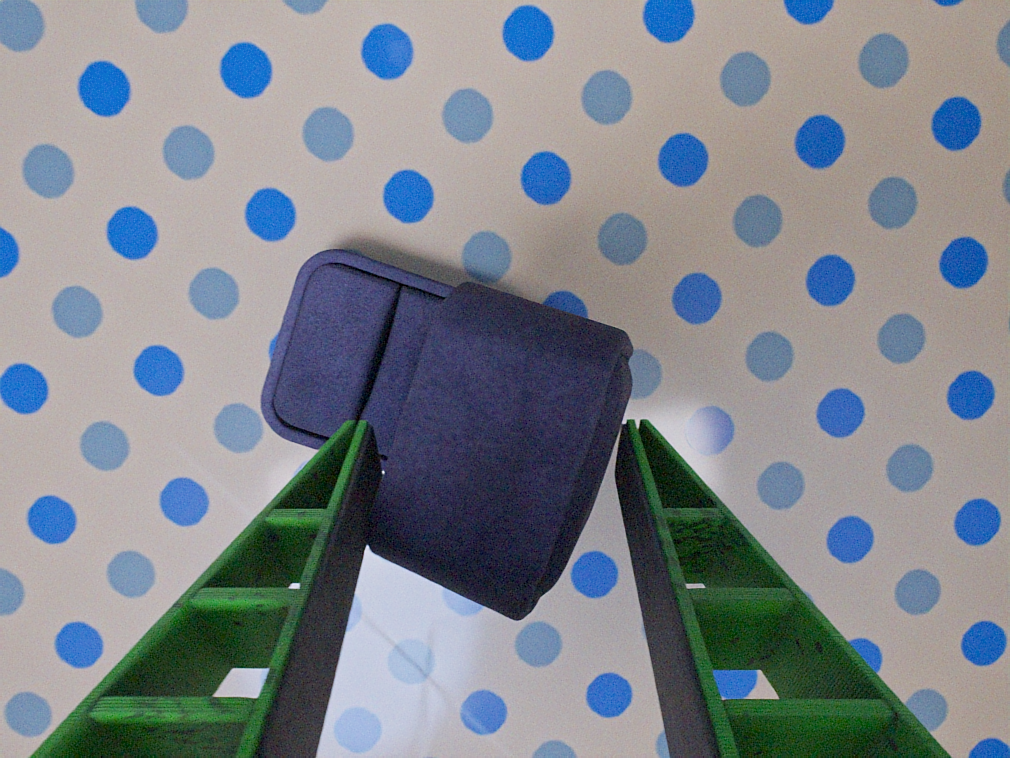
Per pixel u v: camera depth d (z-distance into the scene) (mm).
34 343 171
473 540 94
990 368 177
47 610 179
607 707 185
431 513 96
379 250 170
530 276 172
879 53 167
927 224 172
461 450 95
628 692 185
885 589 183
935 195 172
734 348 175
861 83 168
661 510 89
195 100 165
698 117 168
